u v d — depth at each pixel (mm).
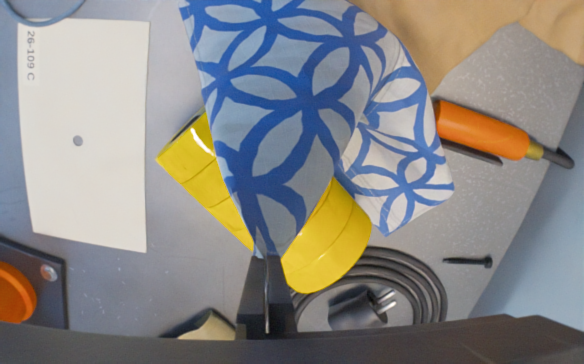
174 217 357
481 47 303
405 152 306
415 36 292
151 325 407
